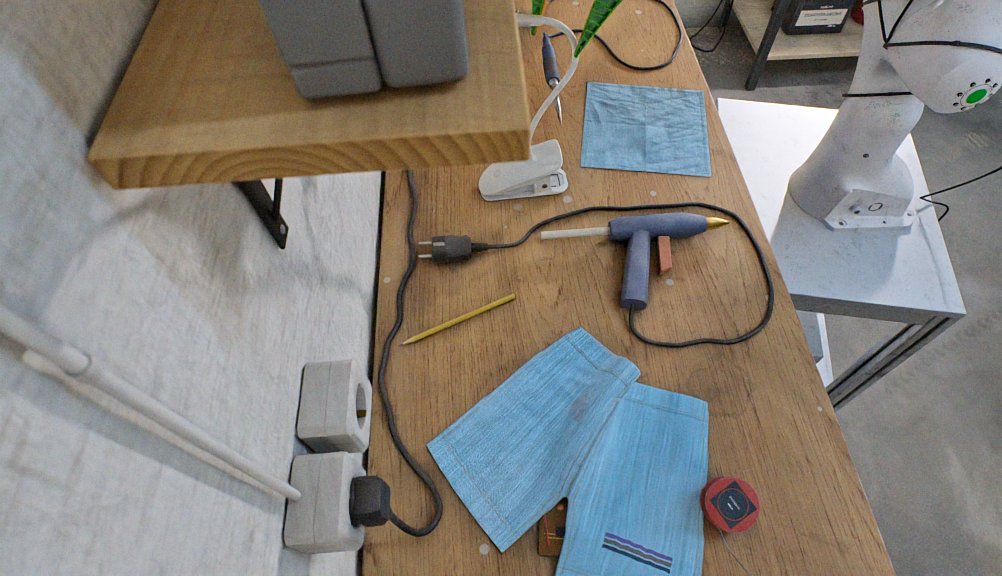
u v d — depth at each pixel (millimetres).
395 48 231
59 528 213
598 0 586
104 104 258
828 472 629
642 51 1033
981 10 673
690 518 601
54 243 222
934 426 1423
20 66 211
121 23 273
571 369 694
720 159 887
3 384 194
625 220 780
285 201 472
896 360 1073
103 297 248
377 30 223
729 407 670
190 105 252
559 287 761
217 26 284
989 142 1970
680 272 773
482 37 277
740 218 817
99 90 255
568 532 578
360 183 740
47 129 223
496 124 244
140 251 276
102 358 244
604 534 575
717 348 712
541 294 755
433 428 658
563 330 726
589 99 960
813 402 673
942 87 709
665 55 1027
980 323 1582
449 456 637
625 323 731
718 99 1194
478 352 710
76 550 220
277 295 440
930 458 1379
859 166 922
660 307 744
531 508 604
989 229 1762
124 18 276
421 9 218
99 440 238
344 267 636
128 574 249
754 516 570
